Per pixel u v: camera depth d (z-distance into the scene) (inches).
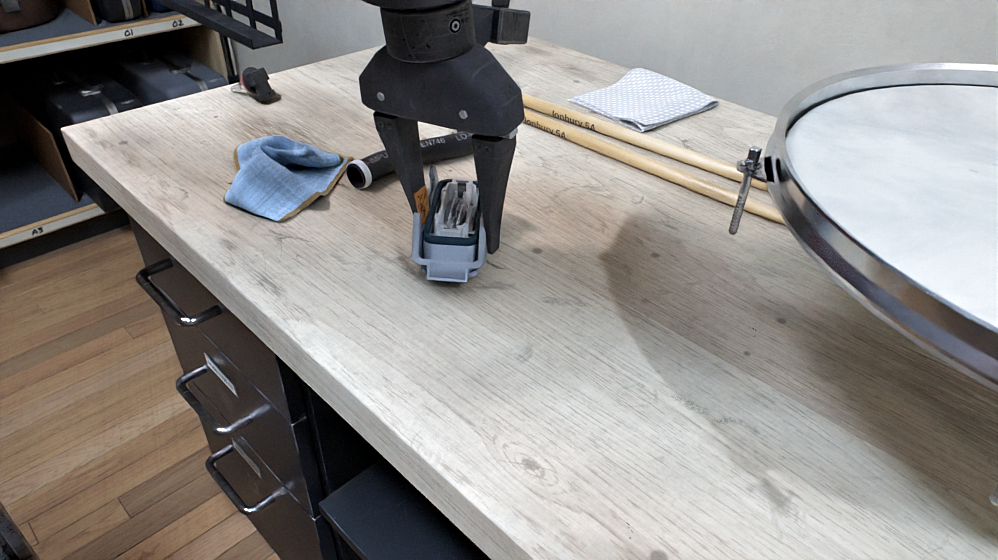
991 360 9.98
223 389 32.38
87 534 45.29
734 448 15.99
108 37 64.78
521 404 16.89
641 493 14.90
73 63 73.36
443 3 15.07
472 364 17.97
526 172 26.71
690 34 36.30
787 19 32.44
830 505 14.81
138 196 24.29
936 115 17.11
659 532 14.14
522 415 16.60
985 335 9.93
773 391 17.53
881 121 16.69
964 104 17.78
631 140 28.77
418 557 27.44
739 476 15.35
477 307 19.88
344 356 18.05
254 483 36.45
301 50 65.82
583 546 13.83
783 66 33.50
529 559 13.77
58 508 46.78
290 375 25.29
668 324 19.55
